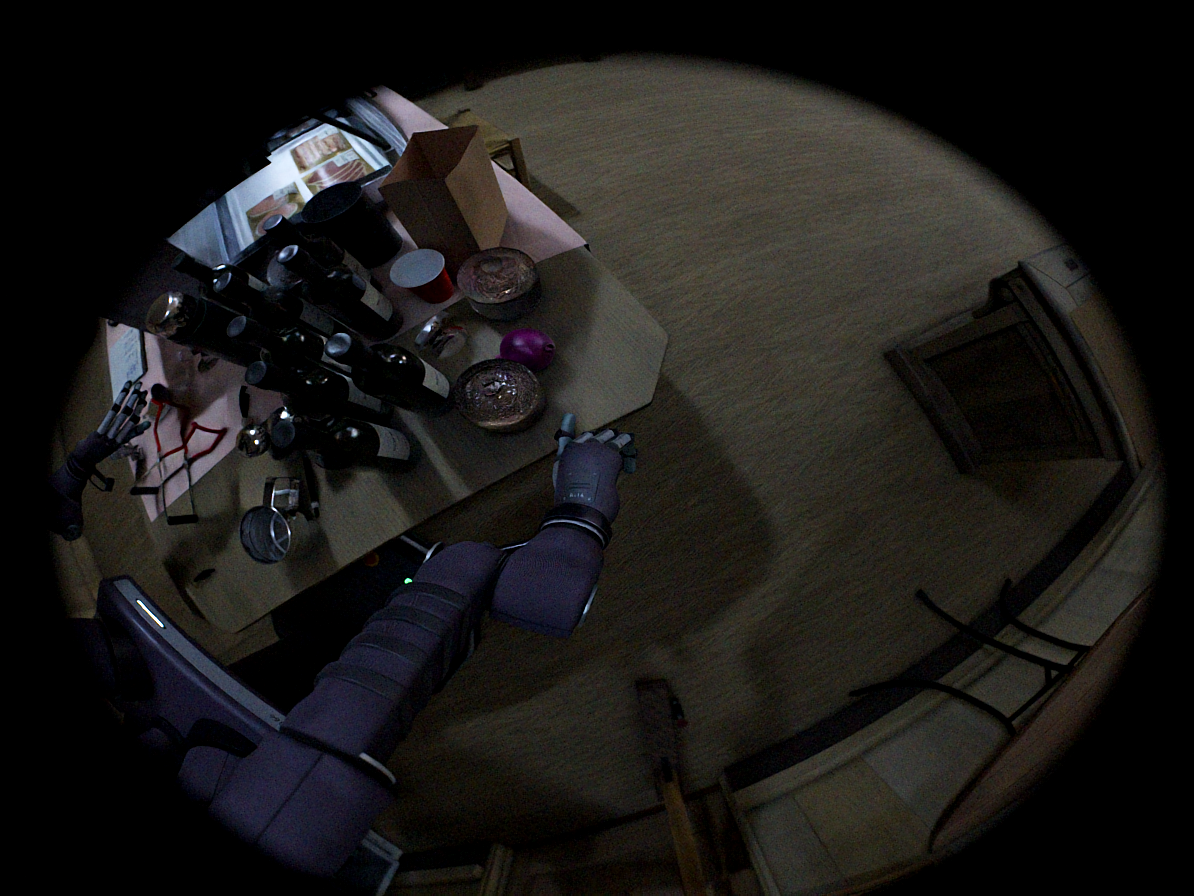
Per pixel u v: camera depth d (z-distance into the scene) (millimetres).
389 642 271
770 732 1447
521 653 1429
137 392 451
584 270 687
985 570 1439
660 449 1415
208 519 692
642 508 1420
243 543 605
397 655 264
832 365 1412
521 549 414
